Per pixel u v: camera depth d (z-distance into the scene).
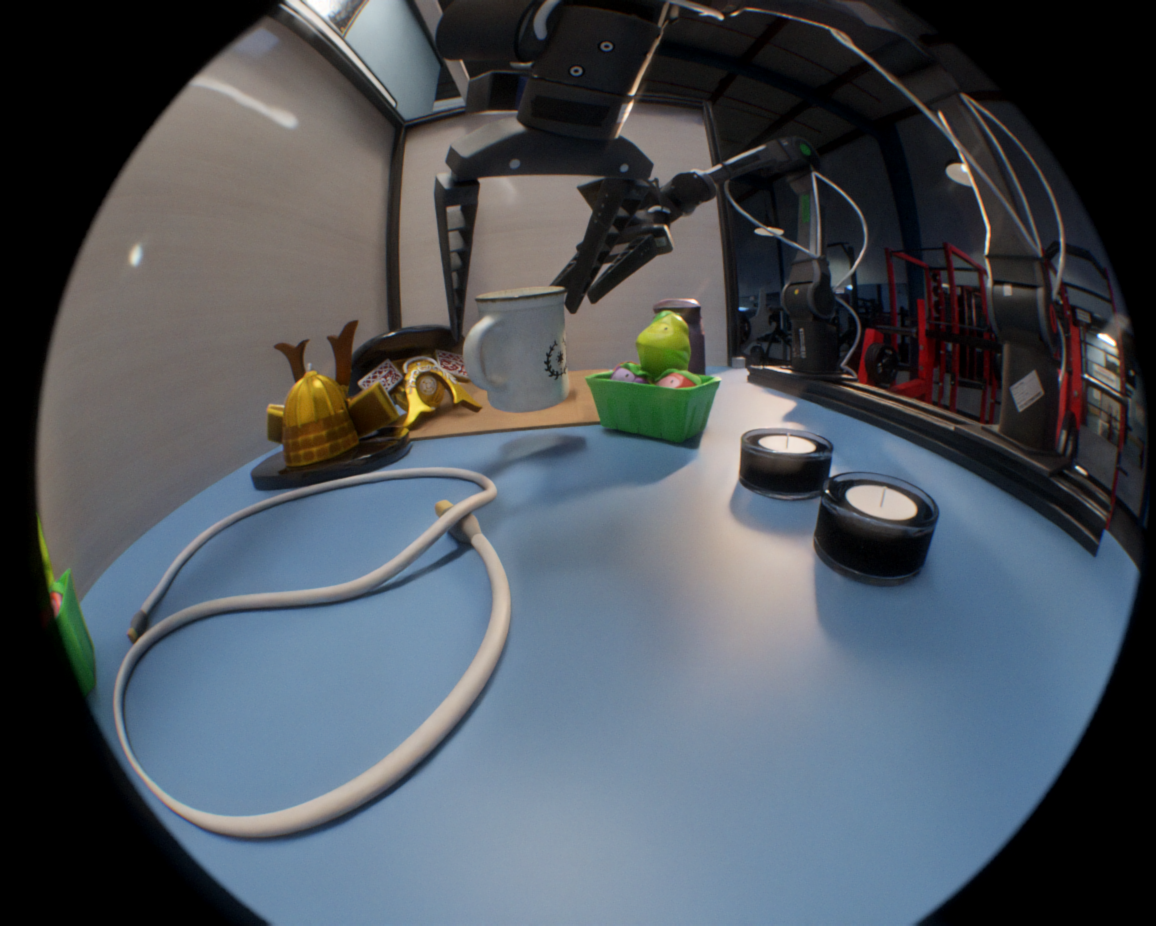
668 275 0.940
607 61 0.100
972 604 0.094
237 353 0.354
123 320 0.105
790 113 4.368
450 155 0.145
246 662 0.091
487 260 0.896
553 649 0.120
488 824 0.058
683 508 0.216
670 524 0.199
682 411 0.318
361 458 0.303
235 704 0.069
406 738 0.081
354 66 0.317
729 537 0.182
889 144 3.433
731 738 0.080
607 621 0.133
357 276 0.700
